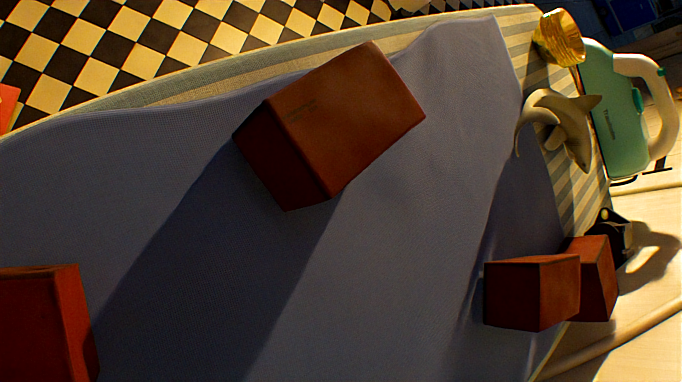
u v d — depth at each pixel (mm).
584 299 304
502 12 365
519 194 314
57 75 861
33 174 138
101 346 141
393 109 180
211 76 190
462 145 282
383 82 181
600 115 466
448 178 267
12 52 795
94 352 131
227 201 184
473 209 277
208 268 174
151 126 170
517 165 321
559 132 355
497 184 299
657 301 320
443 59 289
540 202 334
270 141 162
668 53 1699
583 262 294
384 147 172
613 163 466
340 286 209
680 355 237
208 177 181
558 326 324
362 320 212
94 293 145
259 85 202
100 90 921
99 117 158
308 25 1311
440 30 295
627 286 378
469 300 261
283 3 1272
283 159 164
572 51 343
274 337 184
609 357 297
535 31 378
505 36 356
